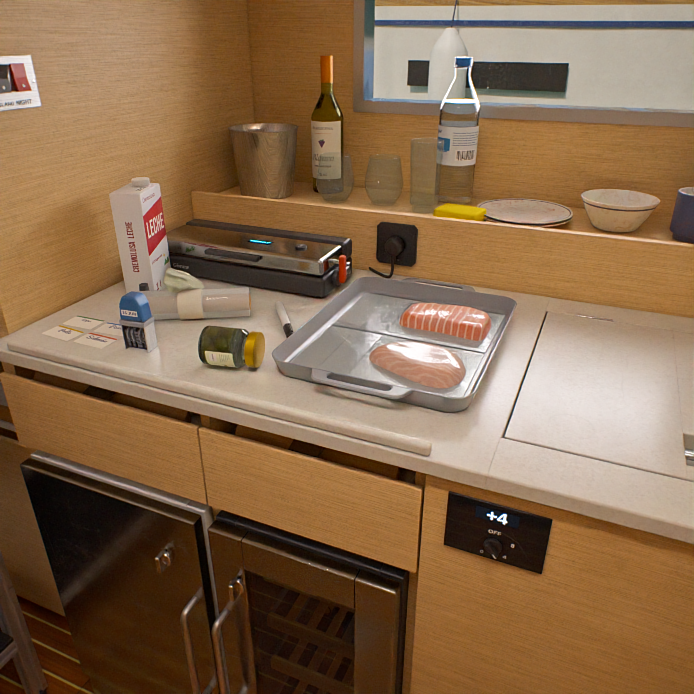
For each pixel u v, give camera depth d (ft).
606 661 2.441
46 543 3.722
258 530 2.991
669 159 4.073
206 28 4.391
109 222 3.871
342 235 4.185
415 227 3.936
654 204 3.704
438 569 2.601
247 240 3.952
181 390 2.746
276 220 4.347
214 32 4.480
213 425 2.923
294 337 3.100
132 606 3.621
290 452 2.685
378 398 2.730
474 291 3.605
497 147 4.478
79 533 3.516
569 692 2.593
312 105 4.912
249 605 3.165
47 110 3.312
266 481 2.806
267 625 3.657
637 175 4.188
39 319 3.511
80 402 3.123
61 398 3.174
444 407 2.600
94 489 3.273
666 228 3.947
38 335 3.311
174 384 2.753
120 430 3.086
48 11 3.211
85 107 3.540
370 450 2.433
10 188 3.193
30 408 3.326
